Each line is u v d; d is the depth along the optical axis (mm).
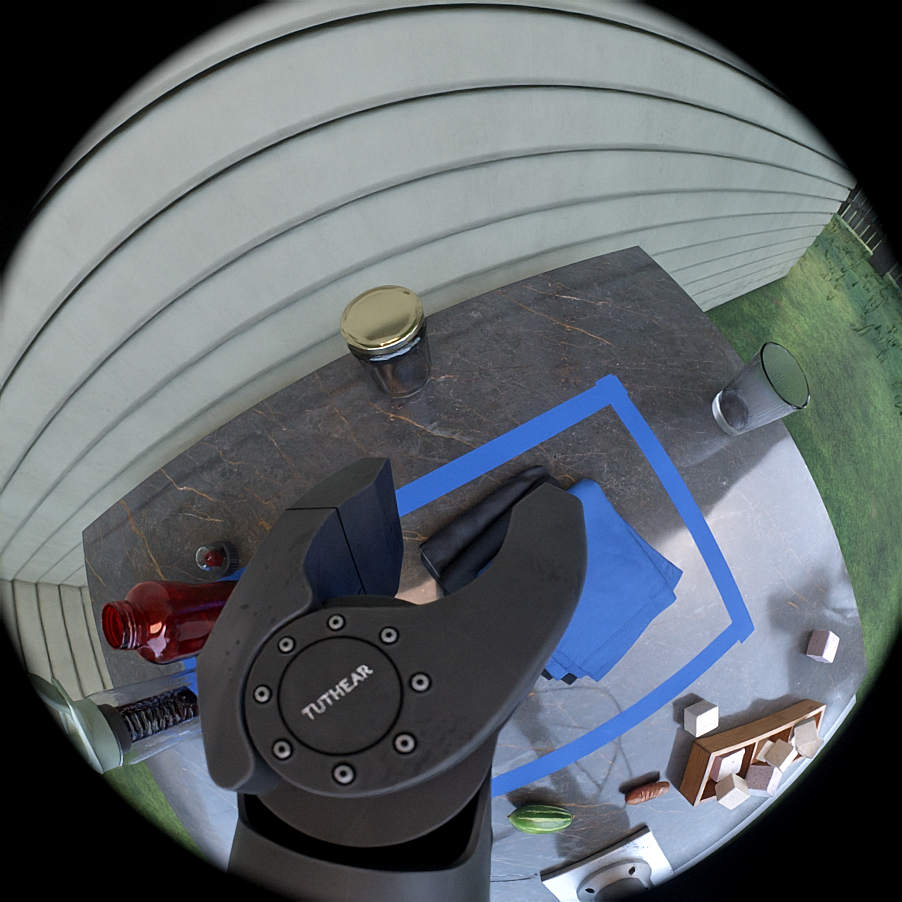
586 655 276
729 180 504
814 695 208
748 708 231
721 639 272
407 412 390
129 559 346
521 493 337
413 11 142
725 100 272
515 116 303
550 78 248
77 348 257
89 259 190
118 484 523
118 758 92
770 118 294
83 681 526
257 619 63
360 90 212
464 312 434
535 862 189
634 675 275
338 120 241
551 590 72
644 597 289
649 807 204
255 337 464
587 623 281
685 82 248
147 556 347
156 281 280
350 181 315
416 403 393
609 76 248
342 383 409
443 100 260
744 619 275
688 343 401
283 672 53
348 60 176
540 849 198
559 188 445
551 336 413
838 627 236
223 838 188
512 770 248
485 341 416
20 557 399
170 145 162
